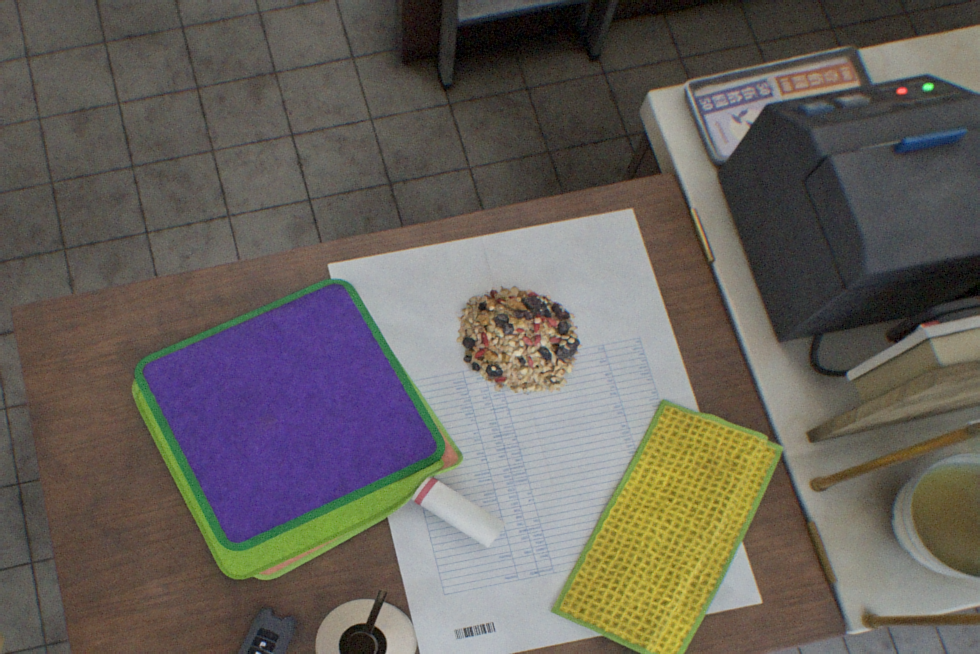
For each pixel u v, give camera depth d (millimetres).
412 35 1649
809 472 609
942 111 531
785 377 625
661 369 626
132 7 1760
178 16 1755
